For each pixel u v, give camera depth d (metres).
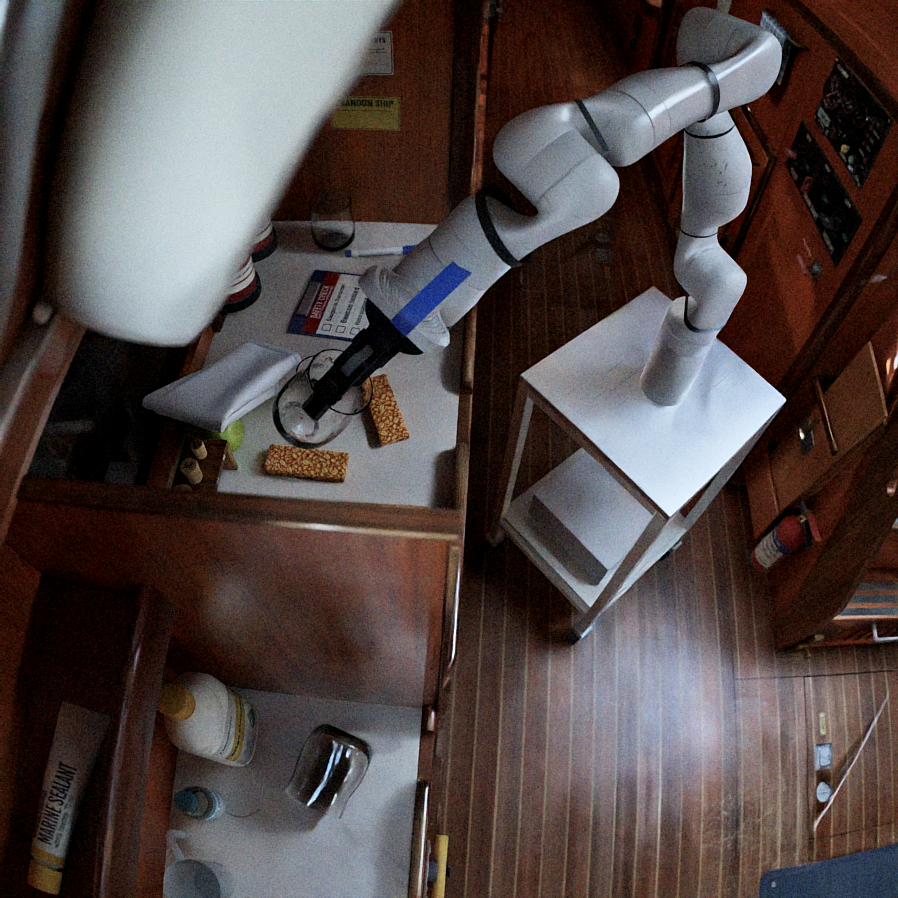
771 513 1.711
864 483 1.335
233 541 0.364
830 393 1.430
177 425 0.948
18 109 0.107
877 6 0.868
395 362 1.040
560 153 0.451
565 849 1.466
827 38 1.099
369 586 0.410
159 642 0.464
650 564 1.633
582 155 0.453
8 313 0.196
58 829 0.366
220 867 0.689
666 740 1.604
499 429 2.060
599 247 2.498
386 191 1.146
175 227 0.185
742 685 1.674
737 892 1.383
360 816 0.734
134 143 0.154
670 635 1.748
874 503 1.286
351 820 0.731
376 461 0.952
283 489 0.927
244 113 0.150
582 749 1.596
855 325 1.305
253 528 0.345
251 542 0.362
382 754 0.774
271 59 0.135
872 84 0.968
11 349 0.220
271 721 0.788
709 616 1.775
